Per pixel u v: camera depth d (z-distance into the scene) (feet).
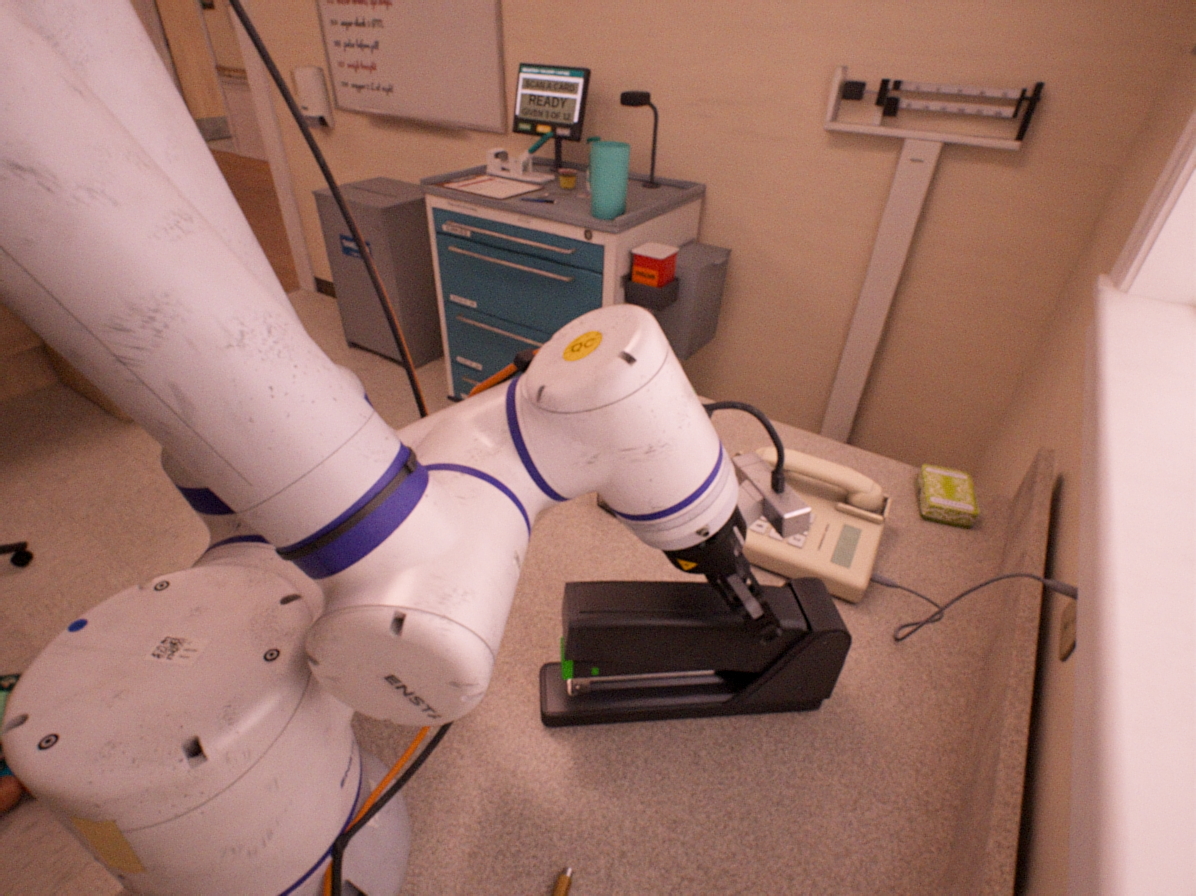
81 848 4.425
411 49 8.843
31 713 1.094
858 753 2.042
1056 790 1.613
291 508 0.982
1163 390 2.314
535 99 7.534
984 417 6.913
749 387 8.396
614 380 1.232
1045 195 5.723
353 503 1.013
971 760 1.963
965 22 5.474
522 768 1.973
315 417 0.974
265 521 1.000
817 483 3.008
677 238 7.185
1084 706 1.502
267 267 1.465
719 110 6.957
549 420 1.337
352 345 10.996
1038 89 5.279
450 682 1.054
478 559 1.150
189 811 1.088
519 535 1.306
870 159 6.365
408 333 9.968
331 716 1.358
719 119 7.002
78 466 8.021
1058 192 5.661
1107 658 1.336
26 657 5.690
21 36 0.776
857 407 7.397
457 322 7.946
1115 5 4.934
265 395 0.926
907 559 2.784
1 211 0.757
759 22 6.345
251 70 10.889
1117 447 1.991
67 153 0.781
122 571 6.572
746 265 7.622
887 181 6.372
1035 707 2.021
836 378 7.334
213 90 26.321
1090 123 5.331
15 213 0.761
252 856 1.237
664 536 1.518
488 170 7.689
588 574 2.661
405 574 1.055
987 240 6.132
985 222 6.072
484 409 1.439
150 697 1.125
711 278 7.089
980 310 6.448
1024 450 4.344
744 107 6.799
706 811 1.881
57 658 1.186
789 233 7.158
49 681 1.146
